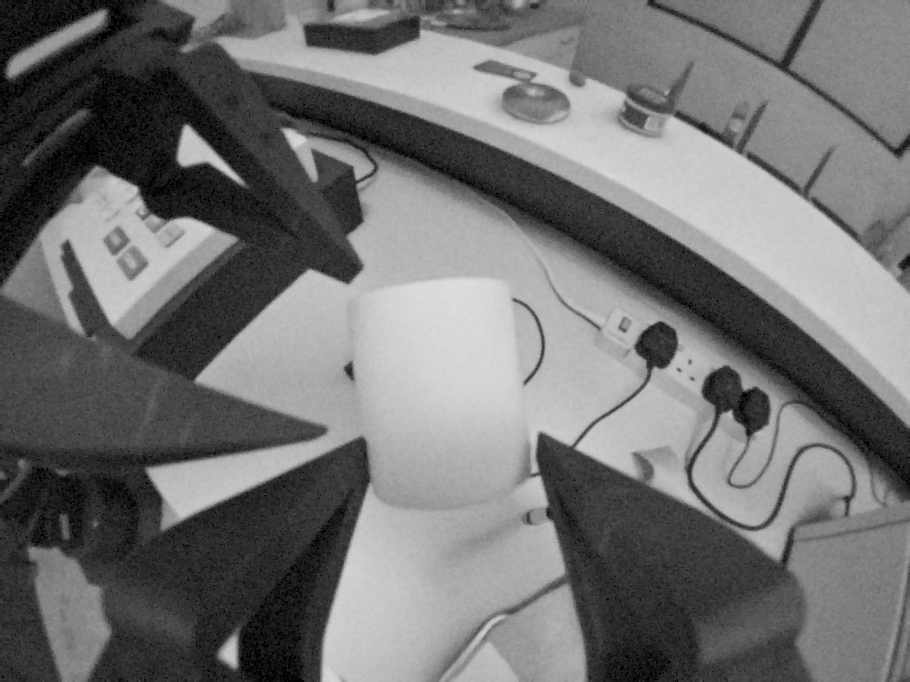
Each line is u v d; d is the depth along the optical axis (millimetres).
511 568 349
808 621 242
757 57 1537
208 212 89
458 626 316
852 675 150
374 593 326
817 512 381
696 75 1821
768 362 495
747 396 401
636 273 555
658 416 444
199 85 60
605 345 472
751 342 495
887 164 1334
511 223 584
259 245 99
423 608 323
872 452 429
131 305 297
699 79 1825
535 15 1386
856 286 332
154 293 317
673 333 435
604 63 2190
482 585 339
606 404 448
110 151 68
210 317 392
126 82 53
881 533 219
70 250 373
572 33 1577
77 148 59
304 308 482
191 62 57
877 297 330
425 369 88
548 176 522
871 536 230
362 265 104
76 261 363
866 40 1000
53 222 553
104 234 341
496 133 394
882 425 389
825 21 1101
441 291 89
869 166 1441
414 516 369
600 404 447
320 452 392
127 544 339
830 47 1191
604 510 62
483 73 467
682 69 1896
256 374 430
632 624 62
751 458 421
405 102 427
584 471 78
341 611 312
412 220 575
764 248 332
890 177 1366
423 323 89
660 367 435
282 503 63
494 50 529
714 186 378
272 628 60
